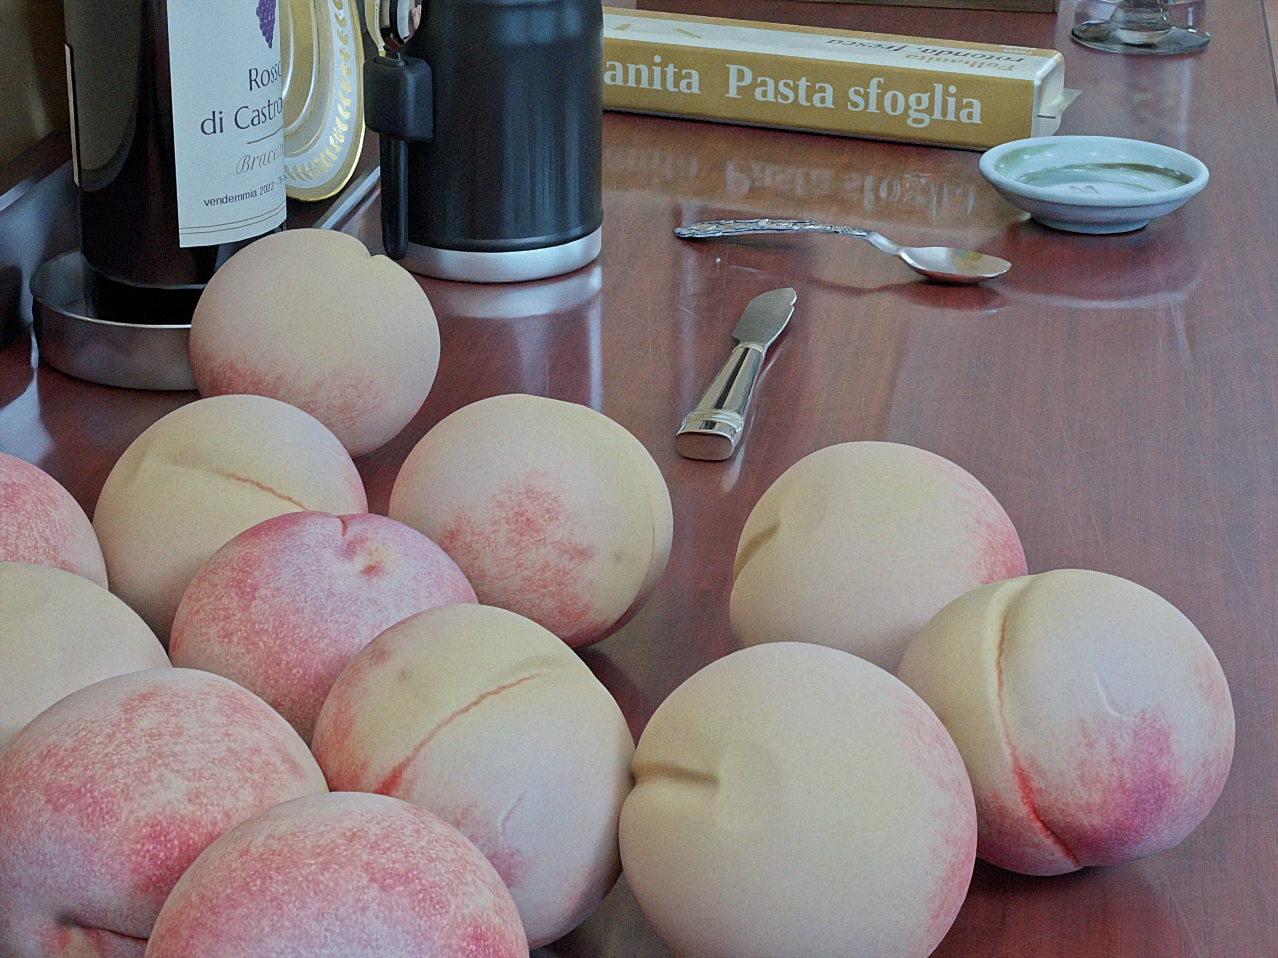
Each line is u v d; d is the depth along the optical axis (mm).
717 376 980
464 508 742
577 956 643
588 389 991
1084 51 1474
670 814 599
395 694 612
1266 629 812
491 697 610
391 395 893
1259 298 1094
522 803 603
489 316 1064
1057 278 1115
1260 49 1482
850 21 1533
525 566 740
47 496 726
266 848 538
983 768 639
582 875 616
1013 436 953
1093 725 630
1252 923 660
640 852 606
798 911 588
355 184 1206
